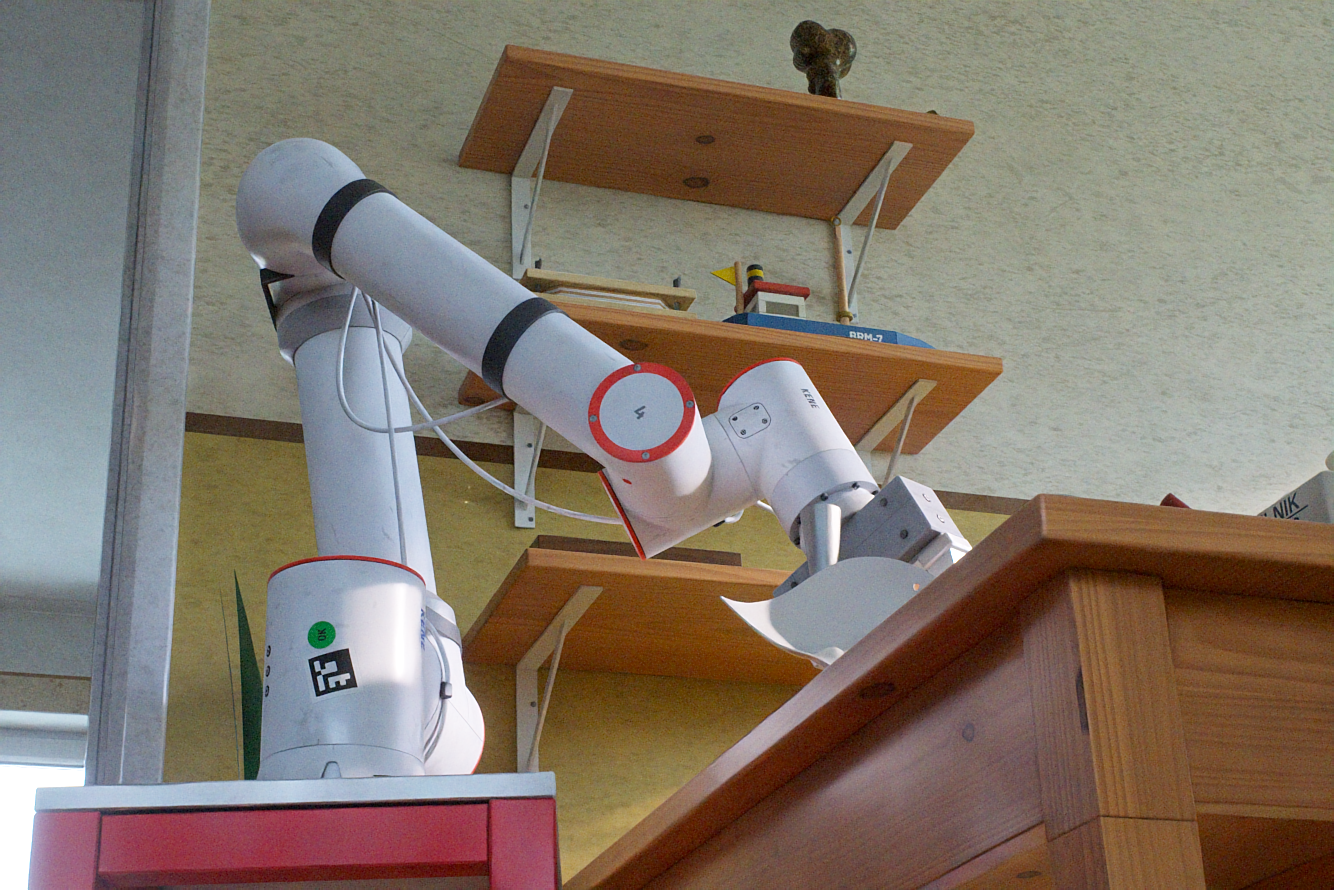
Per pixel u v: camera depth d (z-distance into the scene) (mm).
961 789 1137
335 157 1631
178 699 2159
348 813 1205
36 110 3829
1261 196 2957
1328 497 1118
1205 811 1037
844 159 2551
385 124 2529
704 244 2610
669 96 2413
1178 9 3058
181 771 2129
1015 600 1075
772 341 2290
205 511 2252
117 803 1203
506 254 2509
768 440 1569
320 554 1648
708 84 2407
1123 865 973
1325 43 3130
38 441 5136
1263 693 1058
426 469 2358
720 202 2633
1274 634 1076
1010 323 2716
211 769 2140
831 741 1300
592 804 2259
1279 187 2976
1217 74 3029
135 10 3565
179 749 2138
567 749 2275
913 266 2703
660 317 2255
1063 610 1031
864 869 1250
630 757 2295
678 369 2340
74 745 6165
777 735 1306
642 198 2608
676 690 2346
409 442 1692
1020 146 2848
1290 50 3099
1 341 4649
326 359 1695
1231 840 1586
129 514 2211
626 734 2305
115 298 4488
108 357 4739
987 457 2617
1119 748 997
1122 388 2733
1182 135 2956
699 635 2223
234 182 2429
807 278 2640
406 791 1210
